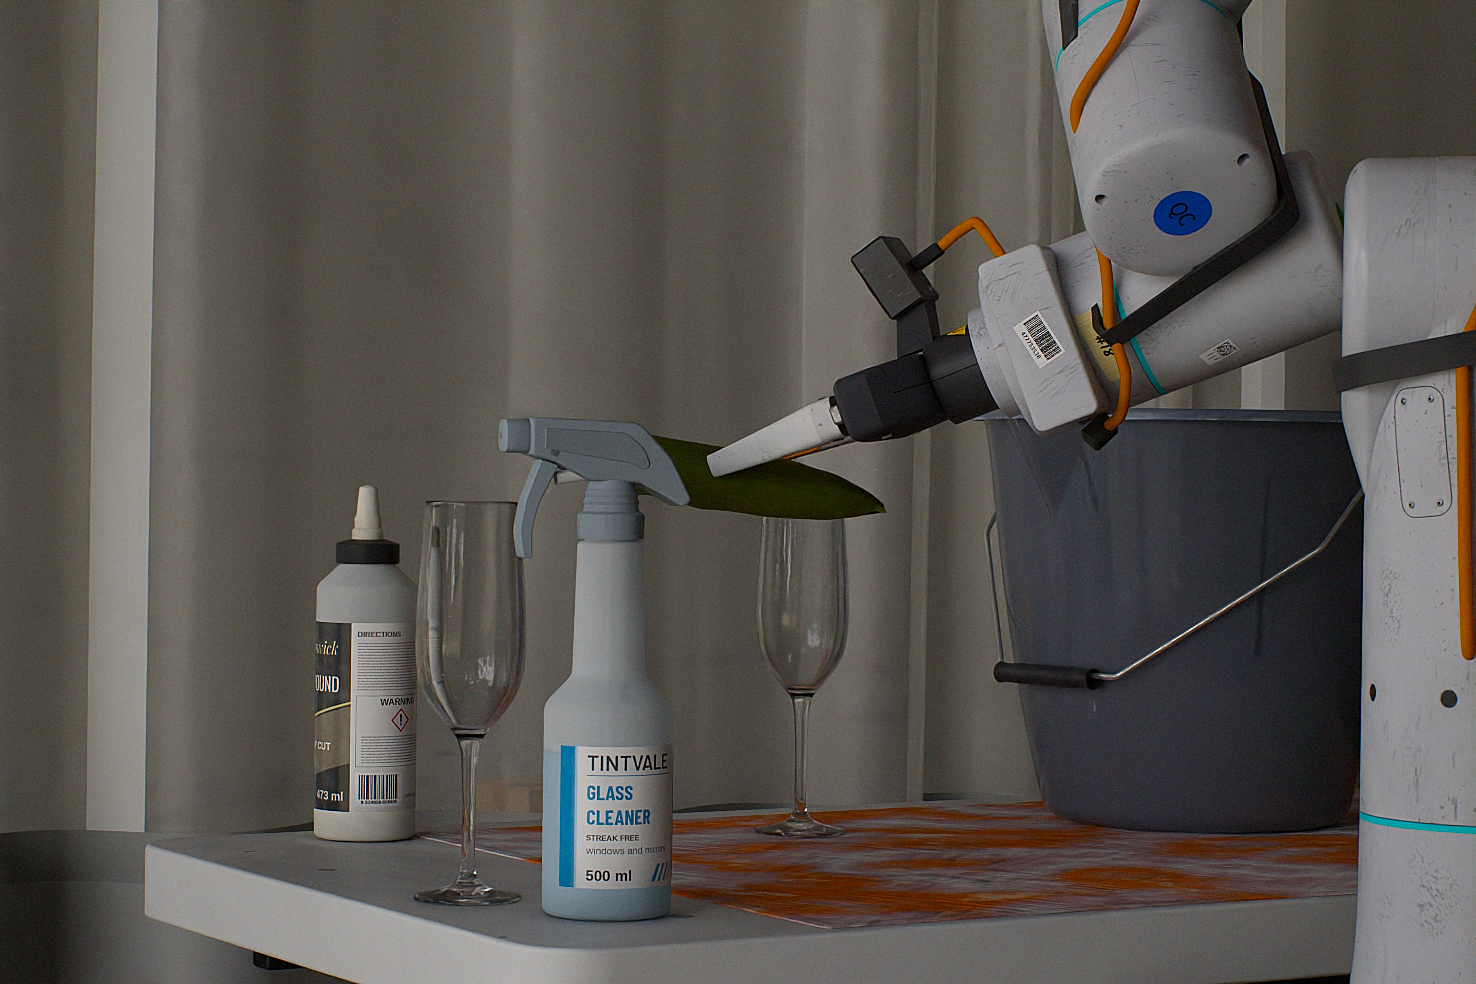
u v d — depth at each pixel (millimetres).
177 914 2108
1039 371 1851
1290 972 1955
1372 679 1610
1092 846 2202
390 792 2181
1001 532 2354
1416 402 1579
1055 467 2269
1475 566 1566
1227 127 1770
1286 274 1832
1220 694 2252
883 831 2274
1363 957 1613
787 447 1910
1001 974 1852
